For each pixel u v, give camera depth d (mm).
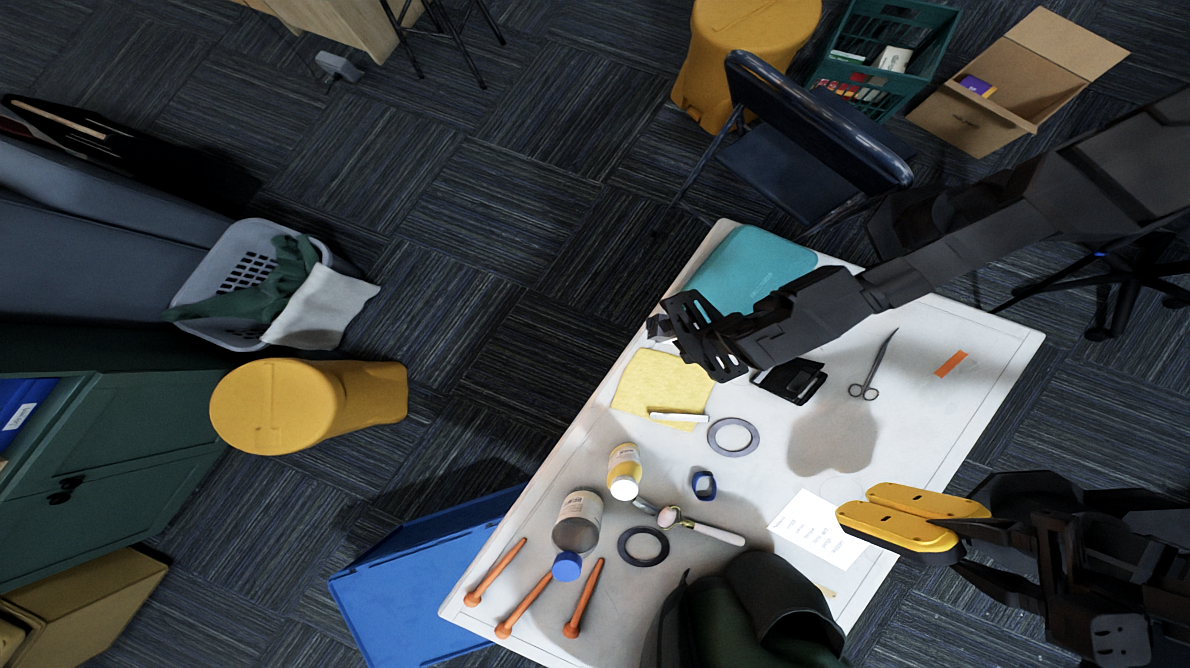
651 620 611
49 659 1145
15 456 873
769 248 582
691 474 627
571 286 1415
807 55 1446
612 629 613
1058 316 1326
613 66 1479
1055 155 272
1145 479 1271
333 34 1439
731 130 1412
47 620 1072
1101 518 517
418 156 1486
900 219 626
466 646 1024
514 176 1461
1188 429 1277
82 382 884
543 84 1486
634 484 465
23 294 947
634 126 1455
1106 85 1384
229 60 1559
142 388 987
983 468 1297
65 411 879
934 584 1274
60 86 1586
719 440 629
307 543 1382
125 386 941
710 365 455
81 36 1601
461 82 1503
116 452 1032
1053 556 354
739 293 578
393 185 1481
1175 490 1264
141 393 992
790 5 1047
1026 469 1290
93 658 1384
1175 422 1281
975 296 1345
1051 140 1377
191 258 1220
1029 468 1290
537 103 1481
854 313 301
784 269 578
